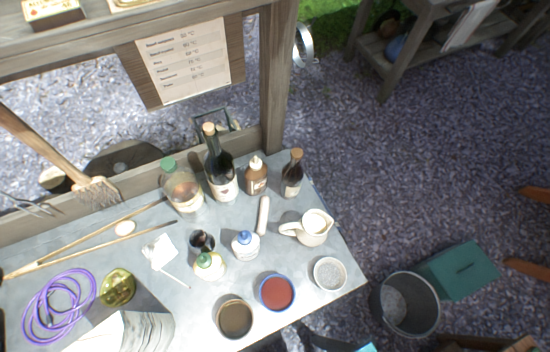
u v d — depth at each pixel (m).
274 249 0.792
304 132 2.015
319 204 0.854
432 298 1.320
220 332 0.659
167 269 0.764
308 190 0.875
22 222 0.731
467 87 2.235
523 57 2.392
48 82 2.195
